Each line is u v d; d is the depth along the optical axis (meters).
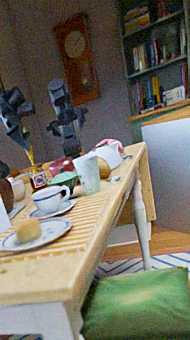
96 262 0.855
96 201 0.908
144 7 2.575
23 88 3.223
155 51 2.701
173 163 2.131
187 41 2.568
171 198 2.296
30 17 3.026
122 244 2.494
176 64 2.840
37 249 0.711
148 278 0.902
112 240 2.618
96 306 0.861
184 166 2.052
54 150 3.623
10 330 0.702
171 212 2.360
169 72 2.887
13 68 3.061
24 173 1.847
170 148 2.099
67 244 0.680
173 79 2.904
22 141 1.201
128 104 3.137
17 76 3.123
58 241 0.714
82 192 1.071
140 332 0.747
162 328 0.726
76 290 0.542
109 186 1.026
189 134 1.908
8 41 3.011
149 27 2.656
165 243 2.279
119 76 3.040
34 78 3.295
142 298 0.813
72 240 0.692
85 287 0.755
